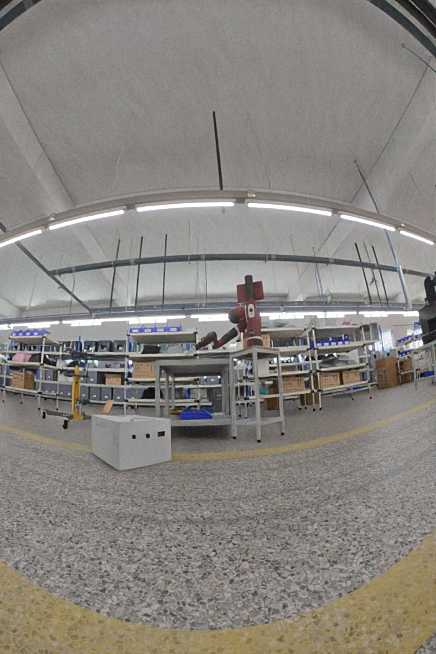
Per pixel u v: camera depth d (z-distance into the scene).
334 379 3.247
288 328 3.387
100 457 1.001
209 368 2.467
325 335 3.917
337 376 3.261
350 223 4.977
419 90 1.407
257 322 1.810
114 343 7.174
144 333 3.367
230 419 1.775
